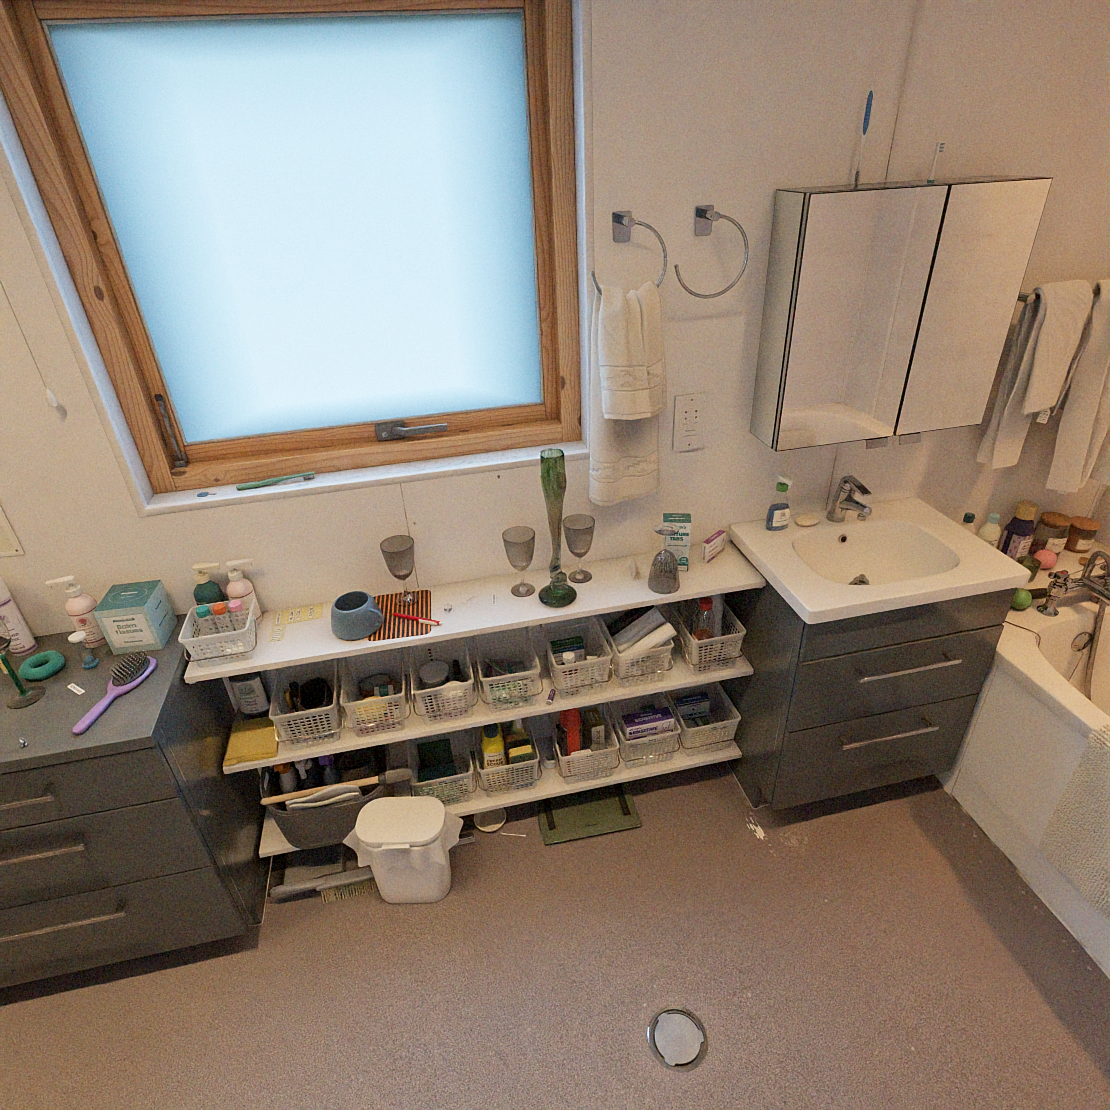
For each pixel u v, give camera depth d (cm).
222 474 166.1
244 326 156.4
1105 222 173.9
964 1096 146.7
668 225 151.7
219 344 157.2
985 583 166.7
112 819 146.1
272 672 188.1
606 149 141.5
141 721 140.8
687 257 156.0
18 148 125.9
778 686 182.7
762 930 179.5
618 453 169.8
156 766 141.6
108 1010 169.1
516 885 193.4
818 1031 158.8
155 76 131.2
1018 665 177.4
